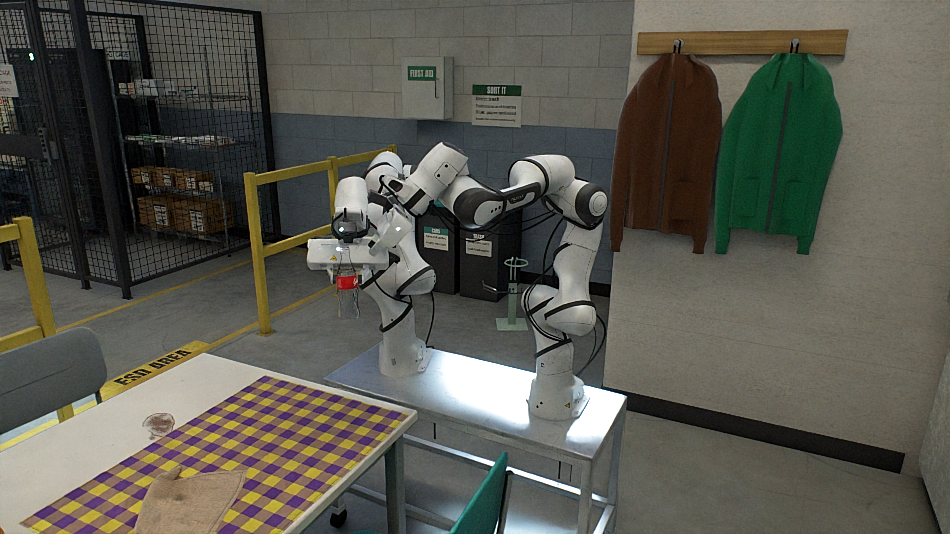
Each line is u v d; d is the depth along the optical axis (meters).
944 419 2.279
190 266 4.933
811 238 2.428
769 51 2.376
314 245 1.536
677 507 2.398
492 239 4.329
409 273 2.017
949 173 2.255
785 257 2.572
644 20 2.554
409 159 4.995
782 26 2.351
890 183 2.341
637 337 2.952
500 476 1.323
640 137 2.579
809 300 2.578
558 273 1.776
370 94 4.984
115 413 1.641
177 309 4.288
